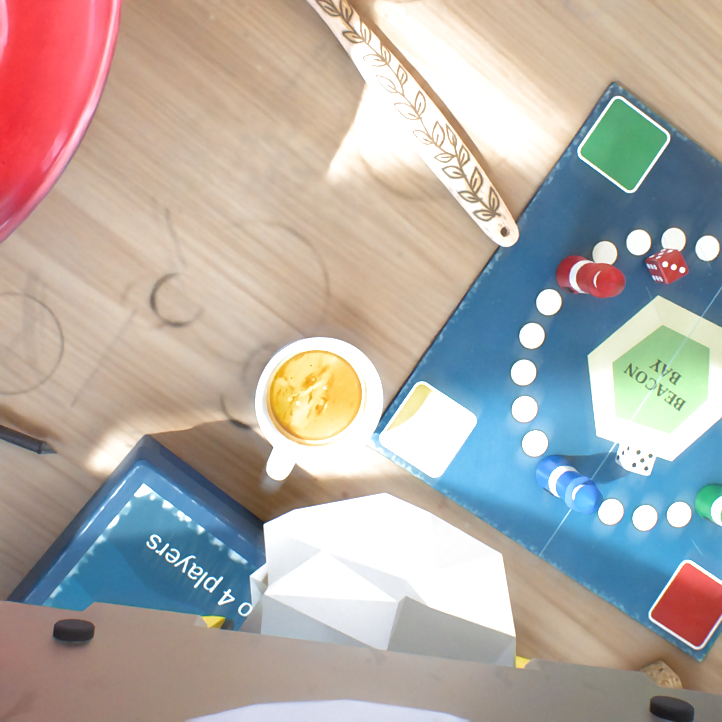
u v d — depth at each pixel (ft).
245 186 1.685
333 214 1.711
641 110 1.770
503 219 1.712
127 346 1.673
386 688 0.440
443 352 1.744
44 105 1.441
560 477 1.708
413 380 1.739
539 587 1.814
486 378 1.759
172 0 1.647
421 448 1.749
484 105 1.739
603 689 0.477
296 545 0.629
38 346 1.651
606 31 1.764
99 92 1.158
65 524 1.677
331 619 0.578
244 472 1.717
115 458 1.682
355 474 1.748
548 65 1.752
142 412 1.684
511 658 0.563
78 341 1.660
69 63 1.392
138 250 1.665
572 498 1.727
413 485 1.765
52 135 1.326
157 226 1.667
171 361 1.686
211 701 0.397
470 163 1.692
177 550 1.508
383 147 1.717
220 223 1.683
